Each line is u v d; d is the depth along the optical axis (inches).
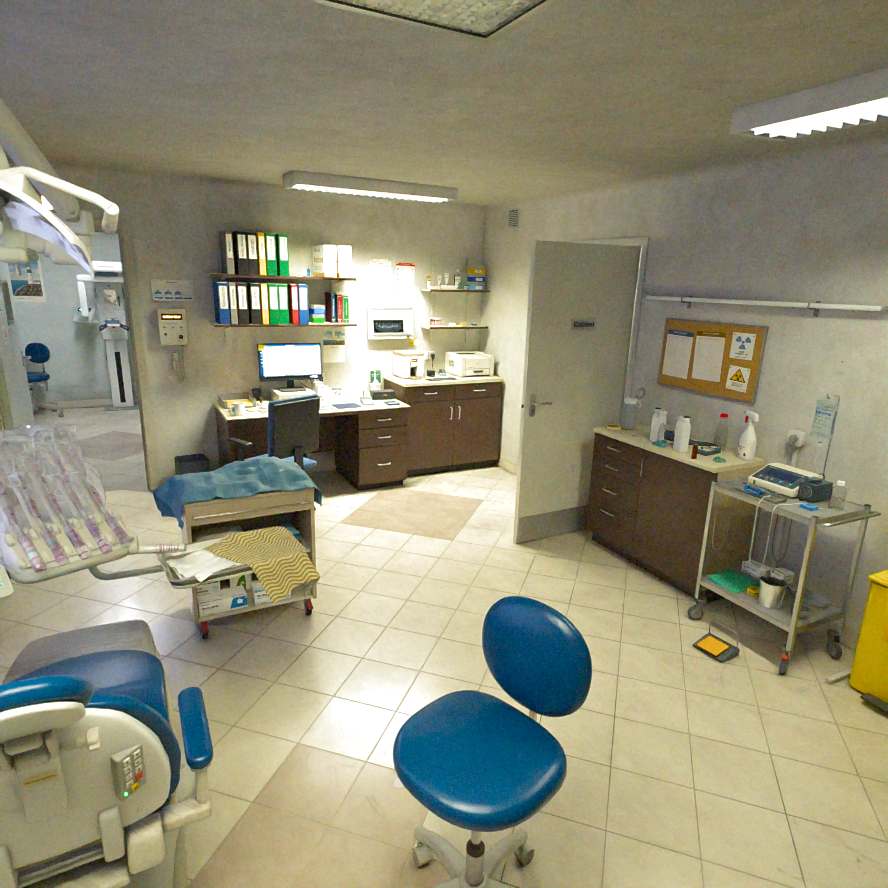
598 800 89.65
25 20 72.05
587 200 185.03
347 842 82.01
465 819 56.57
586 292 162.68
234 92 95.74
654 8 62.33
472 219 233.52
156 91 97.36
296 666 117.24
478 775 59.88
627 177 162.17
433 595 144.28
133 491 205.64
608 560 165.14
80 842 59.19
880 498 121.21
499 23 43.75
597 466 168.68
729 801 90.55
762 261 137.67
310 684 112.29
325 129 117.56
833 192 123.49
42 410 313.65
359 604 139.48
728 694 113.46
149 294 191.36
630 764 96.38
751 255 139.84
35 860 57.84
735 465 136.90
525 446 165.84
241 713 104.73
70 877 62.18
